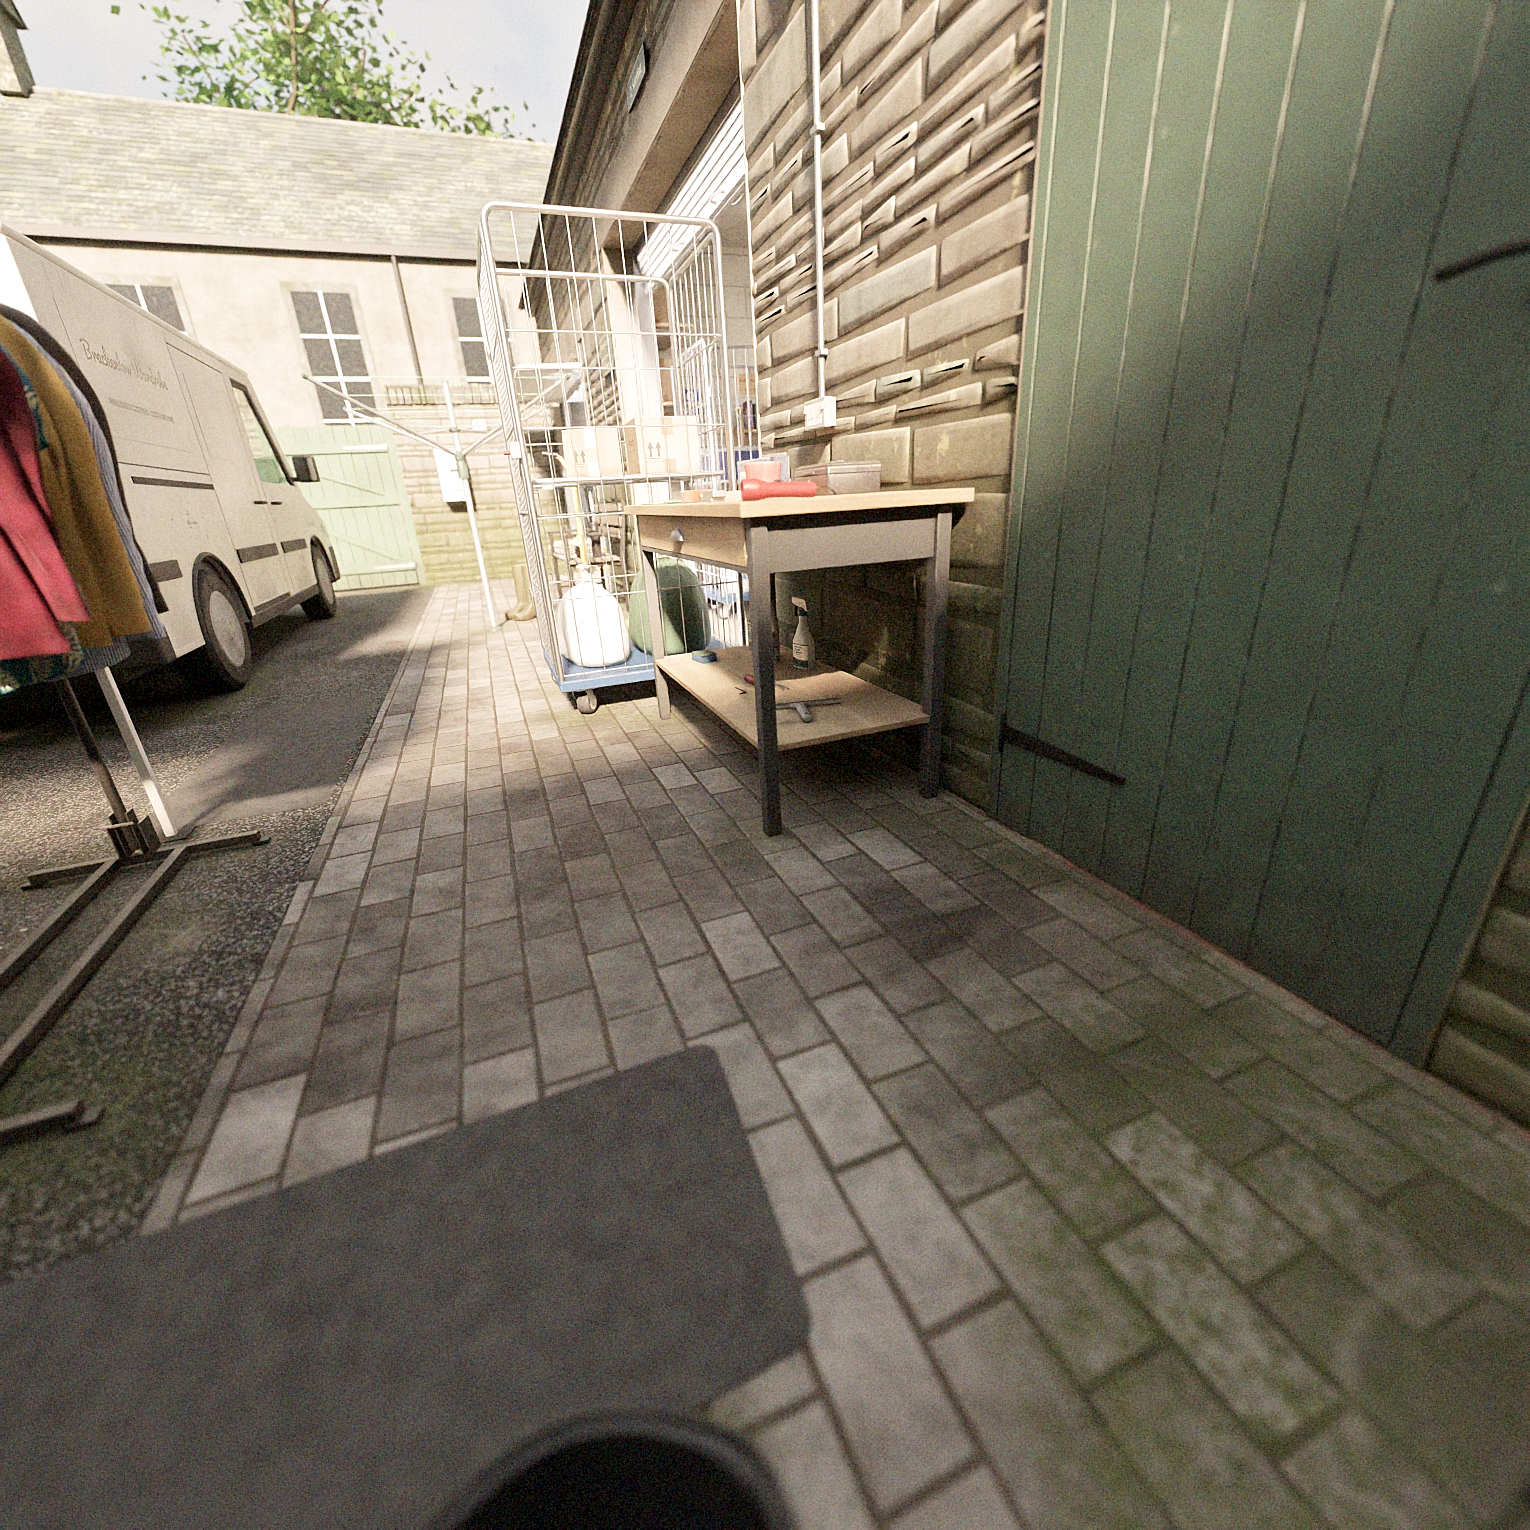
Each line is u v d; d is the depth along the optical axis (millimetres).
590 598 2840
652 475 2628
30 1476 647
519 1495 448
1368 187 857
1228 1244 783
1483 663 839
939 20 1451
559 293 6217
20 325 1336
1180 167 1059
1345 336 907
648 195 3742
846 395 2072
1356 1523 572
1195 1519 580
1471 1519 572
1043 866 1566
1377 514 911
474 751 2525
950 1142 923
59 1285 810
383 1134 985
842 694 2071
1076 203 1234
